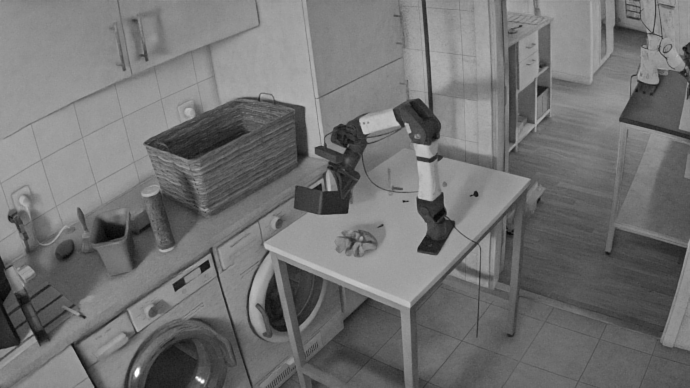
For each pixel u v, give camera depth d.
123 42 1.710
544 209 3.475
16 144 1.797
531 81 4.201
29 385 1.405
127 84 2.142
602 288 2.750
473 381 2.358
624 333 2.436
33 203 1.904
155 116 2.294
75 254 1.876
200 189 1.929
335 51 2.179
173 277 1.834
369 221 2.031
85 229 1.868
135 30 1.734
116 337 1.675
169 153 1.935
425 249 1.830
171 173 2.007
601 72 5.719
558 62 5.497
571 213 3.398
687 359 2.171
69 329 1.513
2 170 1.768
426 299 2.879
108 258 1.699
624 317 2.532
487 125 2.440
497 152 2.487
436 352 2.544
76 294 1.665
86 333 1.584
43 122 1.874
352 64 2.282
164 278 1.752
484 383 2.337
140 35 1.717
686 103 2.699
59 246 1.838
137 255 1.832
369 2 2.269
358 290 1.777
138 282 1.697
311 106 2.212
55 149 1.946
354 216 2.071
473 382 2.352
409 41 2.500
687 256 2.064
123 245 1.693
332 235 1.979
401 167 2.365
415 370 1.811
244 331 2.174
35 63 1.467
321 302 2.452
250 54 2.287
